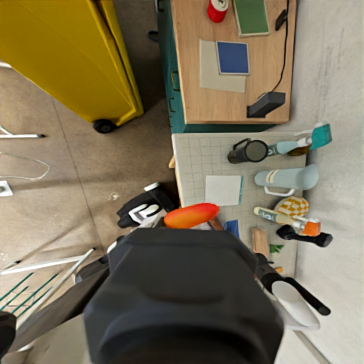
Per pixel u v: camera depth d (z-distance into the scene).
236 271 0.058
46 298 0.777
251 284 0.051
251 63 0.540
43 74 0.524
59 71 0.545
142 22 1.040
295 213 0.528
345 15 0.427
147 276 0.054
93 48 0.525
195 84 0.510
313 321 0.281
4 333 0.122
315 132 0.305
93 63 0.587
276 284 0.337
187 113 0.527
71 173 1.155
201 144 0.468
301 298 0.291
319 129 0.295
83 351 0.146
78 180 1.178
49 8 0.378
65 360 0.138
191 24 0.466
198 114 0.537
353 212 0.488
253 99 0.574
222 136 0.478
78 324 0.169
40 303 0.744
